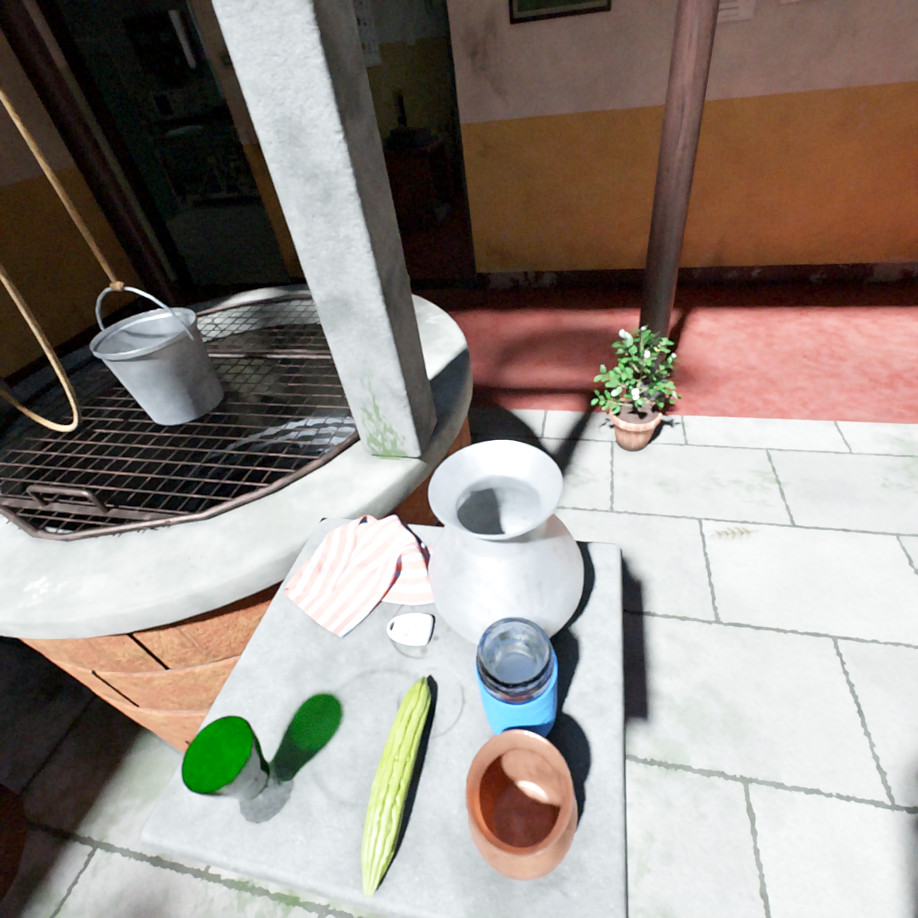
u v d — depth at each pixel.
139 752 1.329
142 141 4.313
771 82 2.443
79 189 3.262
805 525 1.663
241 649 0.906
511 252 3.254
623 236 3.050
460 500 0.560
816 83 2.412
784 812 1.090
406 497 0.931
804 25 2.290
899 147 2.507
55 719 1.422
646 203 2.905
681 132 1.526
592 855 0.458
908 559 1.527
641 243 3.055
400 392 0.812
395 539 0.754
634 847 1.070
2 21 1.712
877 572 1.505
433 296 3.454
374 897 0.453
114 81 4.035
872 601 1.437
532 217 3.085
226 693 0.612
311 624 0.674
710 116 2.579
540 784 0.500
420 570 0.691
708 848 1.057
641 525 1.735
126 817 1.215
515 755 0.502
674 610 1.479
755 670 1.324
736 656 1.358
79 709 1.438
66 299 3.218
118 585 0.761
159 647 0.853
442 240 4.376
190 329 0.997
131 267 3.654
